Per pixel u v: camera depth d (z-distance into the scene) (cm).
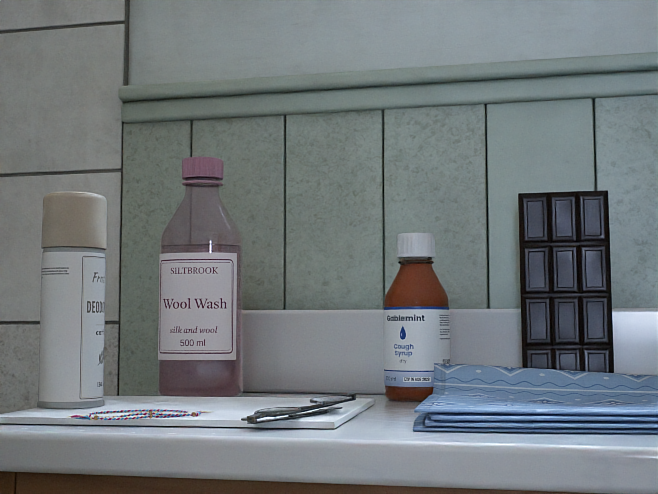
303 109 93.9
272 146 95.0
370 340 88.3
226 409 66.7
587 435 54.7
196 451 54.5
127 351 96.8
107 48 100.4
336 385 88.7
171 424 59.6
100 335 69.2
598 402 68.4
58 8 102.1
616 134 87.4
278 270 93.8
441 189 90.7
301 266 93.3
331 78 92.6
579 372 73.7
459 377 73.9
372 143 92.7
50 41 102.0
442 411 58.4
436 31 93.4
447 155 90.8
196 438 54.8
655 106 86.8
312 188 93.7
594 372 74.0
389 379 80.8
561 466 49.9
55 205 68.5
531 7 91.5
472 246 89.6
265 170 94.9
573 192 81.8
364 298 91.6
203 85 95.6
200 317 82.7
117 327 97.6
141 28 100.7
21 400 99.4
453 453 51.2
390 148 92.2
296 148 94.4
